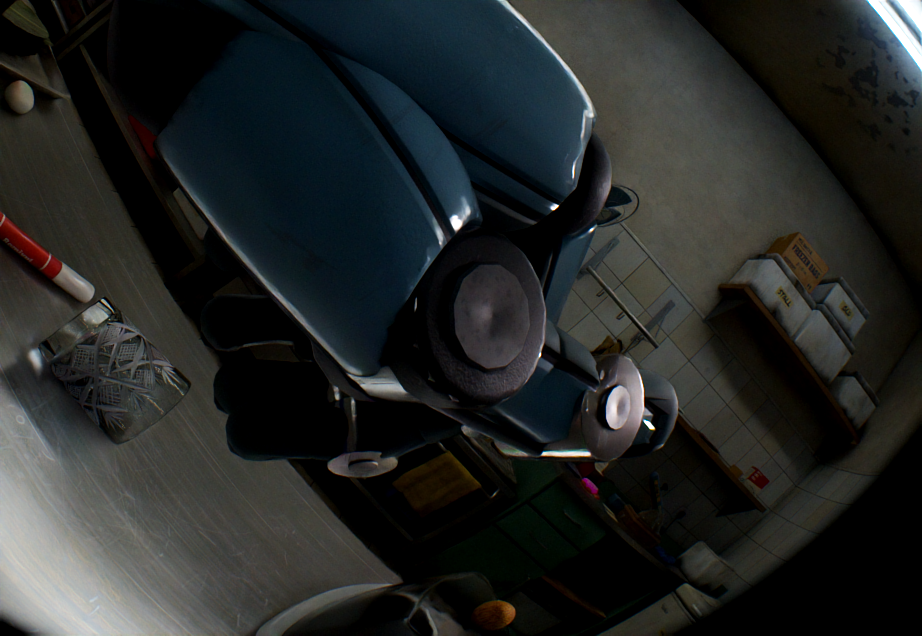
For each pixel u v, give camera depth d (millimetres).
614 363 71
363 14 60
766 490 1618
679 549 1591
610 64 2907
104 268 512
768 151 2511
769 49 2431
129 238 612
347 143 57
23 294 368
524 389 64
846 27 1841
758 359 2056
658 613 911
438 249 58
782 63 2384
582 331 2377
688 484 1832
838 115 2129
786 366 1933
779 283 1969
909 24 1428
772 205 2389
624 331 2327
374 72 61
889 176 1882
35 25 686
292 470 481
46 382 312
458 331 57
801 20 2104
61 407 303
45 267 405
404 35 61
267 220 57
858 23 1759
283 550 338
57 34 3221
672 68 2823
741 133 2590
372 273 56
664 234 2484
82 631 114
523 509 1609
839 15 1852
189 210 2502
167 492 311
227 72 57
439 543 1641
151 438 357
